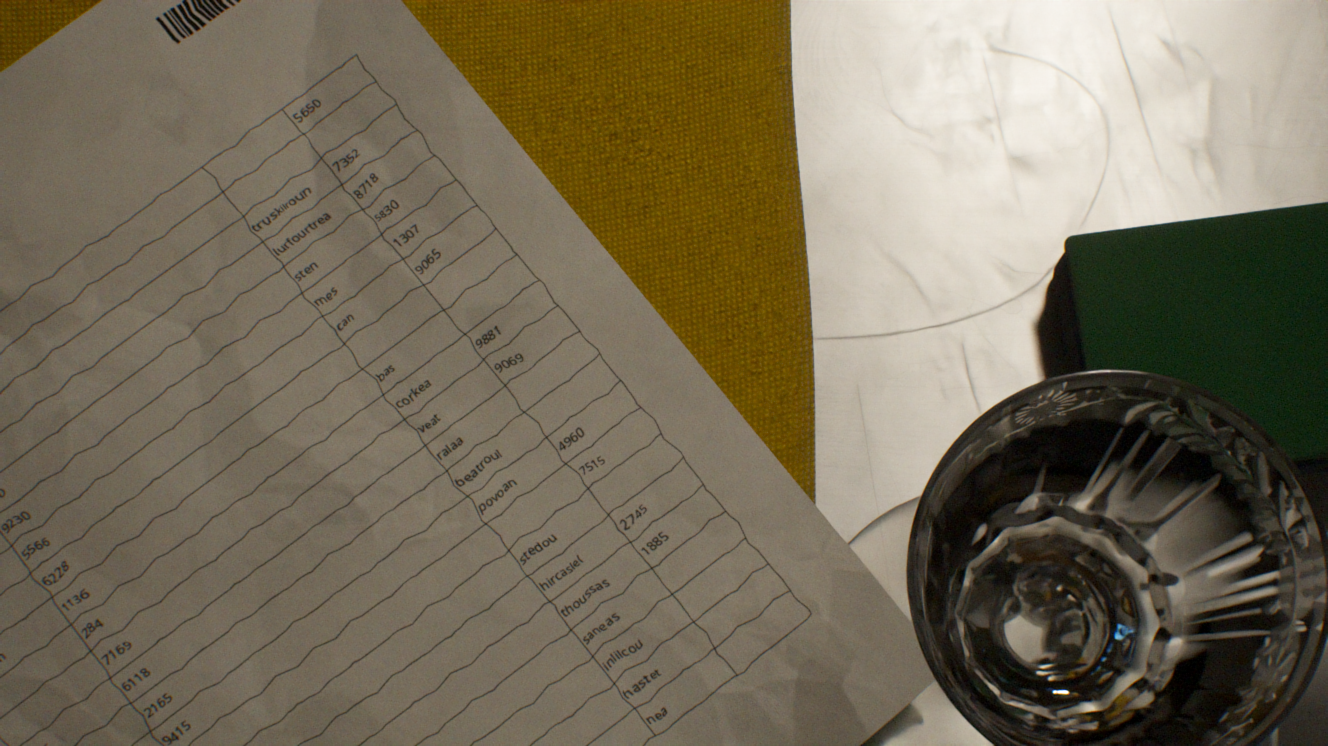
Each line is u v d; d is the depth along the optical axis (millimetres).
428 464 713
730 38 735
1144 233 694
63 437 714
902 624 694
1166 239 693
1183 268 692
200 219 726
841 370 719
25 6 737
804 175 730
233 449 713
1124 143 731
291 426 714
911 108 733
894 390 718
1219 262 692
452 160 729
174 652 703
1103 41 737
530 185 728
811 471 713
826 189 729
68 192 727
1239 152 731
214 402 715
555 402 716
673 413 715
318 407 715
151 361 718
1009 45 737
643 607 705
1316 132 732
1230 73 735
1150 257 692
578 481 712
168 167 728
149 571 707
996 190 729
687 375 717
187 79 733
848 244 726
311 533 709
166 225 725
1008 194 729
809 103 734
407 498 710
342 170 728
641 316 720
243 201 727
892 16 738
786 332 720
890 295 723
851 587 701
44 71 733
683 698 701
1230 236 693
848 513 712
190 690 701
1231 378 686
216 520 709
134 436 714
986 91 734
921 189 729
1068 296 701
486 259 724
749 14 736
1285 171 730
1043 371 719
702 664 702
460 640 703
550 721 699
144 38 735
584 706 700
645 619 705
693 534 709
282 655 703
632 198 727
